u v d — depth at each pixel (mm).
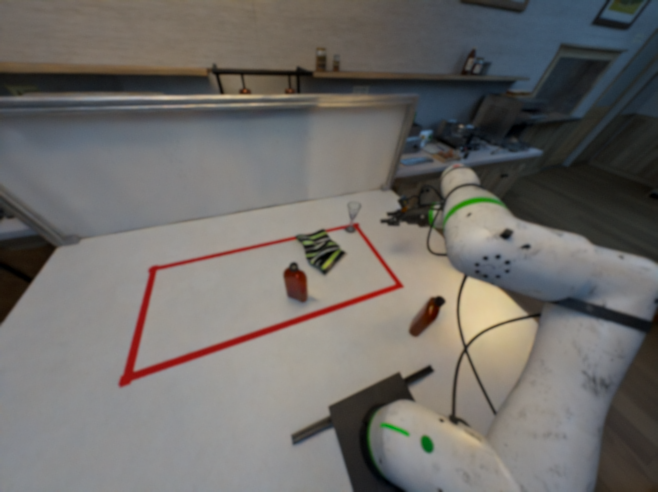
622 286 289
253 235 1076
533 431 321
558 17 1902
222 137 920
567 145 3753
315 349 699
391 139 1241
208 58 1266
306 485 486
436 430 362
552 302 331
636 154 3689
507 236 310
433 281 928
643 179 3678
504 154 2012
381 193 1447
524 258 309
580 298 315
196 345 688
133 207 983
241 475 491
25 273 1177
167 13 1096
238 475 491
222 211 1164
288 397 602
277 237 1075
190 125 847
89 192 882
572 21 1981
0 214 991
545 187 3388
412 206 2019
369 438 467
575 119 2818
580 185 3512
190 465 498
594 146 3880
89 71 1049
